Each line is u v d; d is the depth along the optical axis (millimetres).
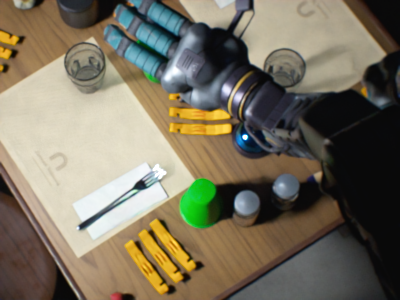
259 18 2318
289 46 2294
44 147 2253
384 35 2291
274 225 2177
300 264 2910
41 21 2343
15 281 2471
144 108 2269
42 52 2320
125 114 2266
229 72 1708
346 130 1227
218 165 2222
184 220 2190
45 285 2460
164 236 2178
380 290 2878
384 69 1874
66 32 2332
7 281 2473
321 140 1290
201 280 2150
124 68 2299
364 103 1309
